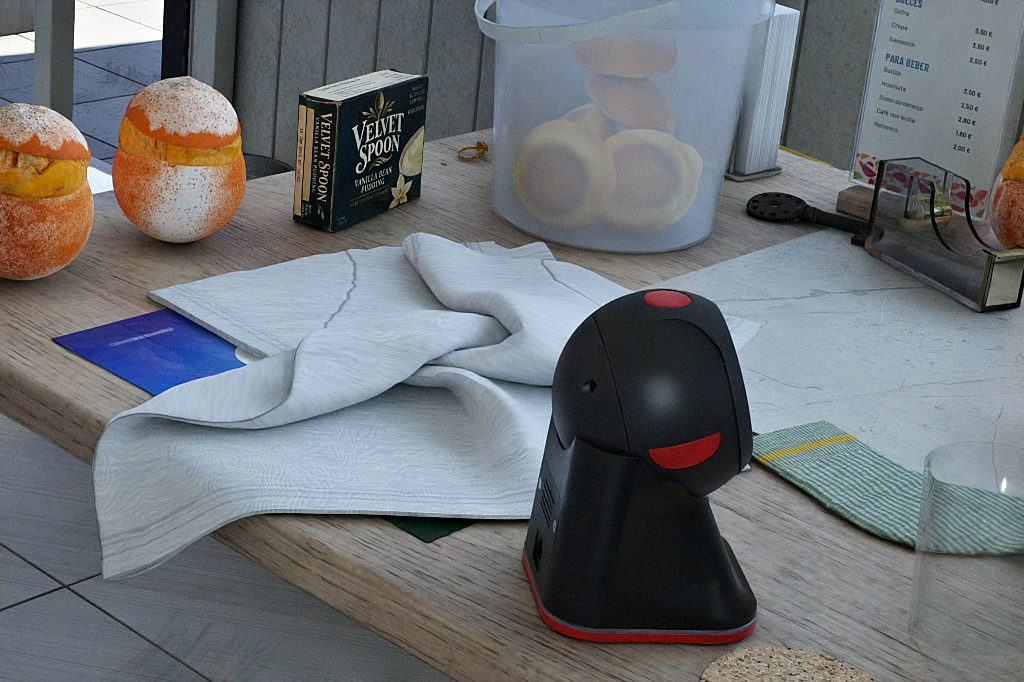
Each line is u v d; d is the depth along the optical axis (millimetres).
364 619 957
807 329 1286
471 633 910
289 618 2347
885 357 1256
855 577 992
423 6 2792
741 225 1467
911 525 1036
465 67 2764
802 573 990
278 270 1278
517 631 913
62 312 1196
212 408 1056
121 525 1016
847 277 1383
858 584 986
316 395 1065
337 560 961
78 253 1237
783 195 1509
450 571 957
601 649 906
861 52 2341
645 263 1373
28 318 1183
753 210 1487
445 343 1121
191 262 1291
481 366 1123
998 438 1159
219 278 1257
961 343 1291
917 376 1233
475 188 1484
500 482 1028
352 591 958
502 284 1266
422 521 999
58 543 2454
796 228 1473
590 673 887
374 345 1107
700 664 903
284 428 1069
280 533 985
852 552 1016
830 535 1030
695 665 901
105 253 1291
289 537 981
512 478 1028
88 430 1075
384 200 1410
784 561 1000
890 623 953
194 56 3141
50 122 1199
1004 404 1206
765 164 1577
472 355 1123
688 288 1333
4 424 2734
